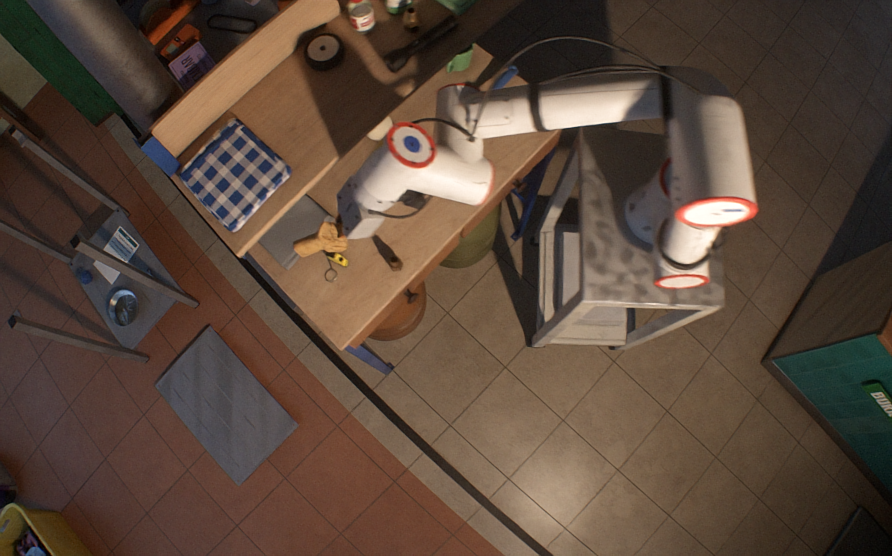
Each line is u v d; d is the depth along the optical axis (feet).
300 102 3.214
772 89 8.307
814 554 6.385
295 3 2.986
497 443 6.972
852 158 8.000
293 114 3.194
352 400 7.119
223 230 3.017
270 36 3.035
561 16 8.602
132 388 7.124
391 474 6.875
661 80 2.595
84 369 7.180
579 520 6.693
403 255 4.302
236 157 3.088
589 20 8.588
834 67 8.481
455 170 2.929
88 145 8.119
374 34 3.333
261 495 6.783
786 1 8.852
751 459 6.826
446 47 3.302
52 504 6.616
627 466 6.864
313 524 6.694
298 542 6.626
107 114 8.047
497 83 4.532
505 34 8.500
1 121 8.080
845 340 5.129
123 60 2.398
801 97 8.283
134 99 2.672
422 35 3.231
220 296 7.467
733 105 2.448
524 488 6.818
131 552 6.494
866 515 6.219
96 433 6.939
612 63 8.371
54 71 6.549
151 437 6.951
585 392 7.125
